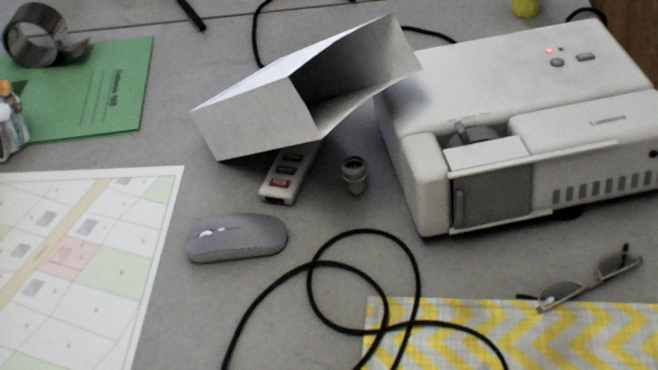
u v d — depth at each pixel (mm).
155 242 1006
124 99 1235
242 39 1338
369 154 1096
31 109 1236
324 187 1055
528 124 949
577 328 854
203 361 868
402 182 1003
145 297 941
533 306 880
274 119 939
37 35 1408
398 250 962
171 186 1082
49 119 1213
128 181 1097
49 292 960
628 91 985
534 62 1040
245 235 971
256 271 957
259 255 970
